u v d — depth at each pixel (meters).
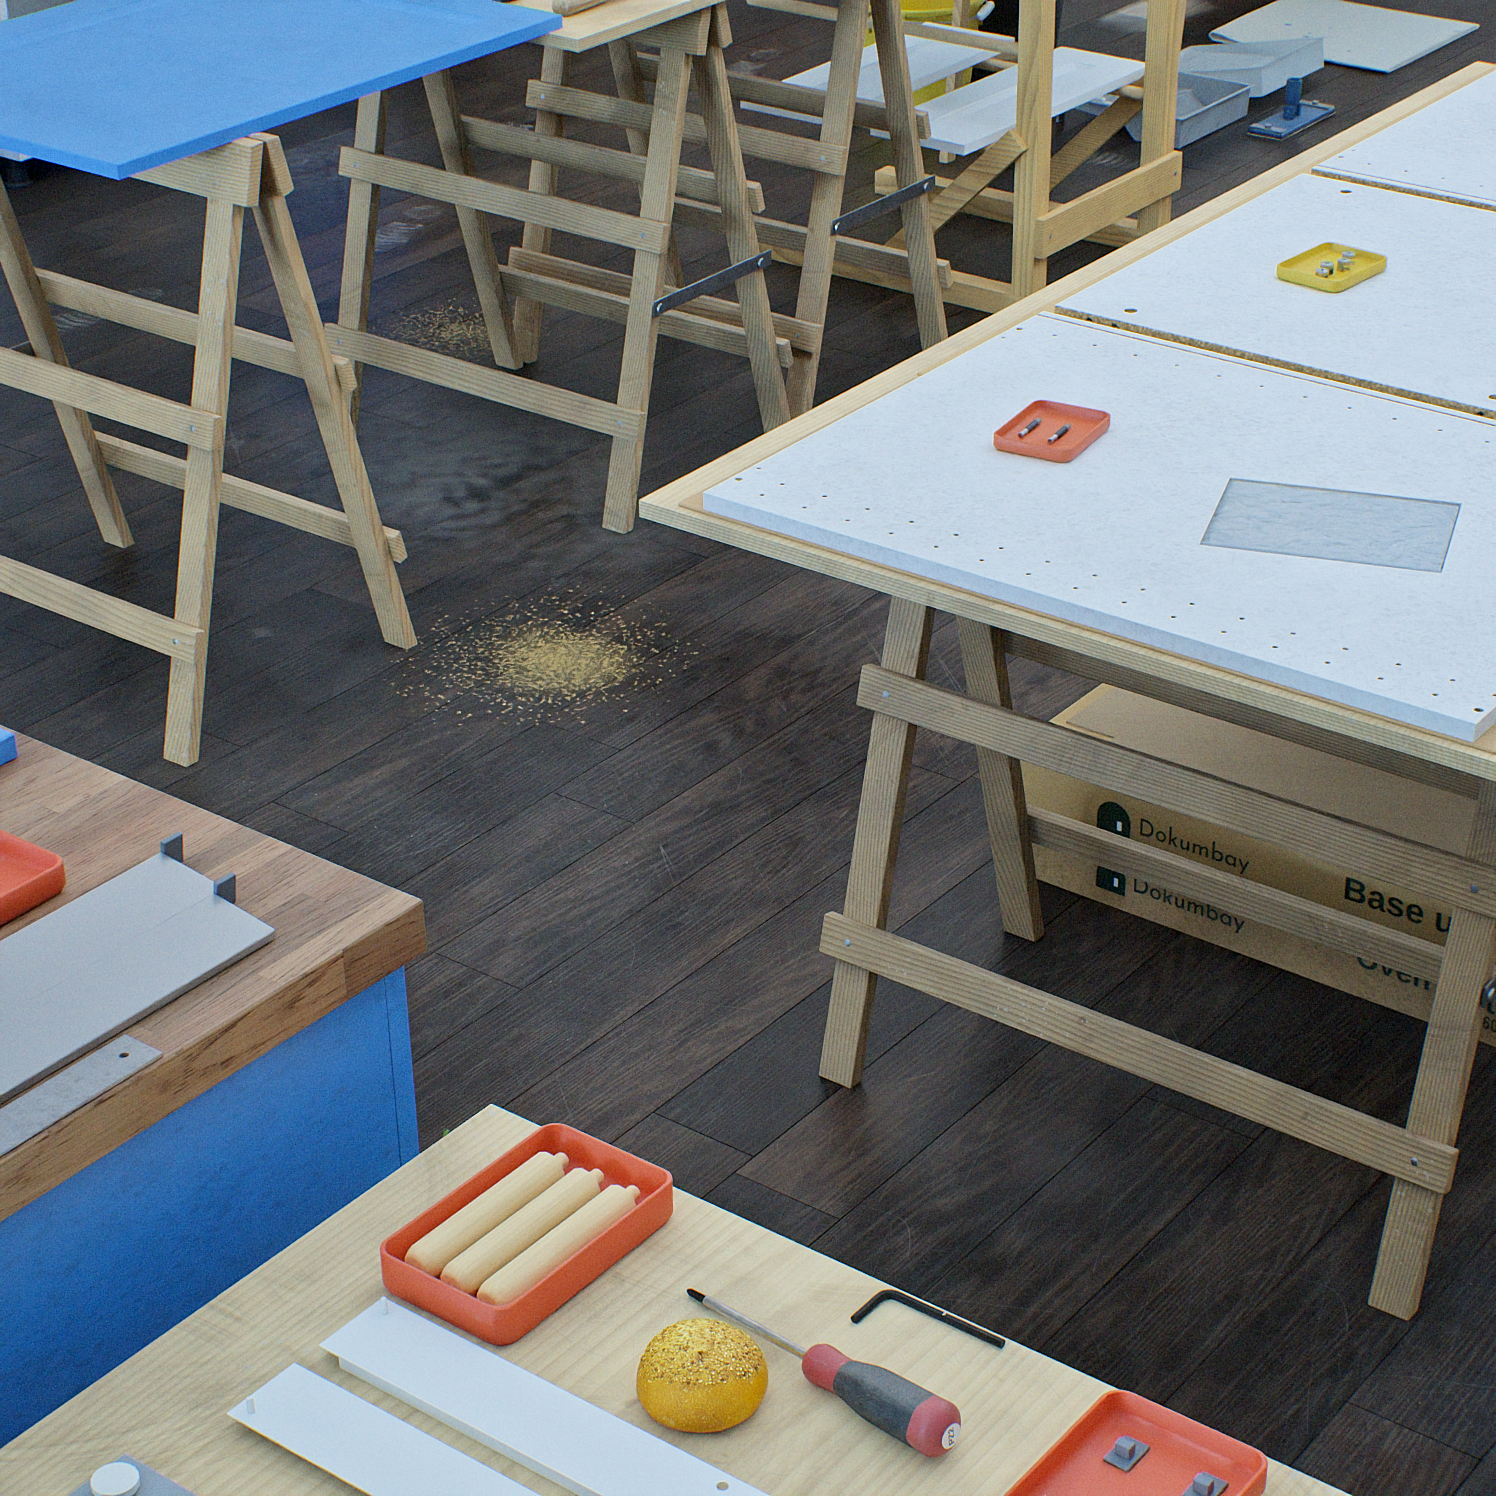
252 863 1.926
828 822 3.794
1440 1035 2.868
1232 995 3.443
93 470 4.436
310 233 5.755
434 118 4.853
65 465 4.799
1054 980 3.474
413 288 5.487
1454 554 2.770
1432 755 2.510
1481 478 2.919
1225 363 3.185
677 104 4.357
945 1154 3.186
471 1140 1.898
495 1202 1.799
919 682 3.133
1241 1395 2.851
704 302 4.900
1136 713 3.649
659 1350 1.671
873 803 3.207
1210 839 3.455
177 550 4.517
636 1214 1.787
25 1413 1.751
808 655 4.196
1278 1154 3.180
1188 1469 1.625
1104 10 7.067
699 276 5.527
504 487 4.707
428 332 5.293
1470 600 2.687
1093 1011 3.086
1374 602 2.685
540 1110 3.262
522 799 3.852
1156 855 3.354
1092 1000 3.437
